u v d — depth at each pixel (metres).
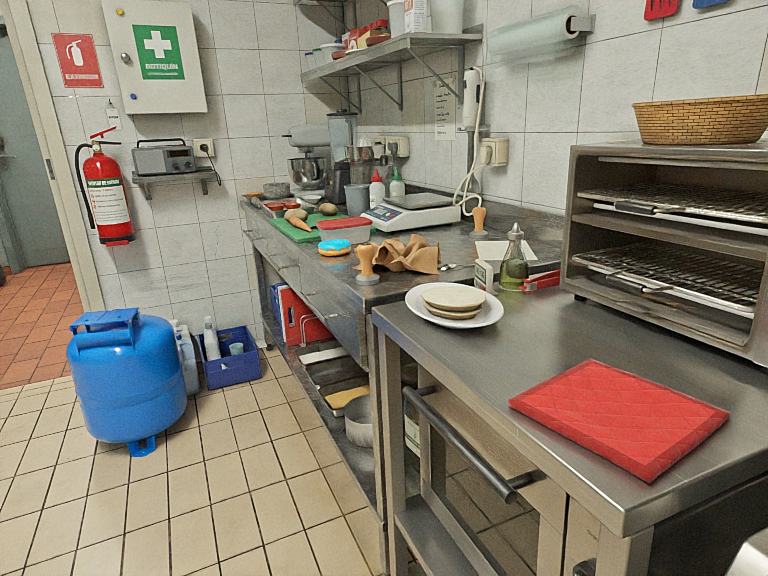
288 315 2.424
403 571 1.199
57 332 3.182
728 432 0.569
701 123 0.730
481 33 1.542
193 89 2.224
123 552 1.503
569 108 1.278
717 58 0.939
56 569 1.459
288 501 1.662
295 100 2.550
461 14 1.630
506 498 0.690
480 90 1.604
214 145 2.450
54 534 1.584
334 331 1.332
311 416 2.135
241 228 2.616
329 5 2.494
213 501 1.681
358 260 1.338
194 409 2.233
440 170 1.916
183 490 1.739
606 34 1.145
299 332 2.295
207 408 2.236
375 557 1.436
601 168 0.935
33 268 4.738
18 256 4.601
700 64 0.968
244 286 2.708
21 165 4.517
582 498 0.512
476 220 1.520
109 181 2.166
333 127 2.439
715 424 0.565
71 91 2.162
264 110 2.501
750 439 0.557
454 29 1.624
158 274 2.509
